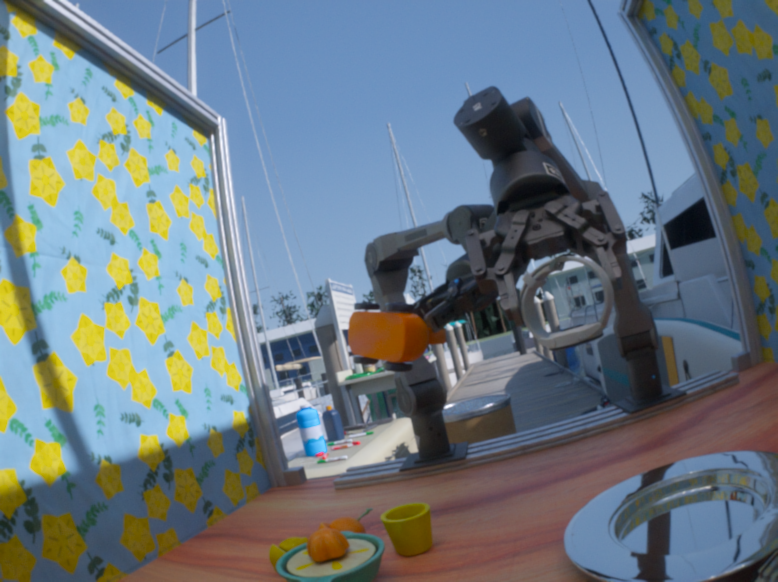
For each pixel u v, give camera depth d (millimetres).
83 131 611
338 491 846
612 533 349
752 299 765
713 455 404
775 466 299
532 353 14518
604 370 3302
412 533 471
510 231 371
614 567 283
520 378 8500
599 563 298
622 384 2778
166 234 831
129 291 688
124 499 541
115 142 700
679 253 2614
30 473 392
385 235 853
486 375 11129
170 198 866
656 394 759
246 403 983
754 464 330
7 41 408
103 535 473
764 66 482
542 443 782
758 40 463
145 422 647
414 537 471
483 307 592
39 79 495
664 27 762
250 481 898
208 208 1019
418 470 827
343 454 2024
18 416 402
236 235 1058
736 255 788
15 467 371
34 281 479
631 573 263
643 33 854
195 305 884
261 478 945
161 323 759
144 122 801
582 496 507
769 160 579
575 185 598
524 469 701
